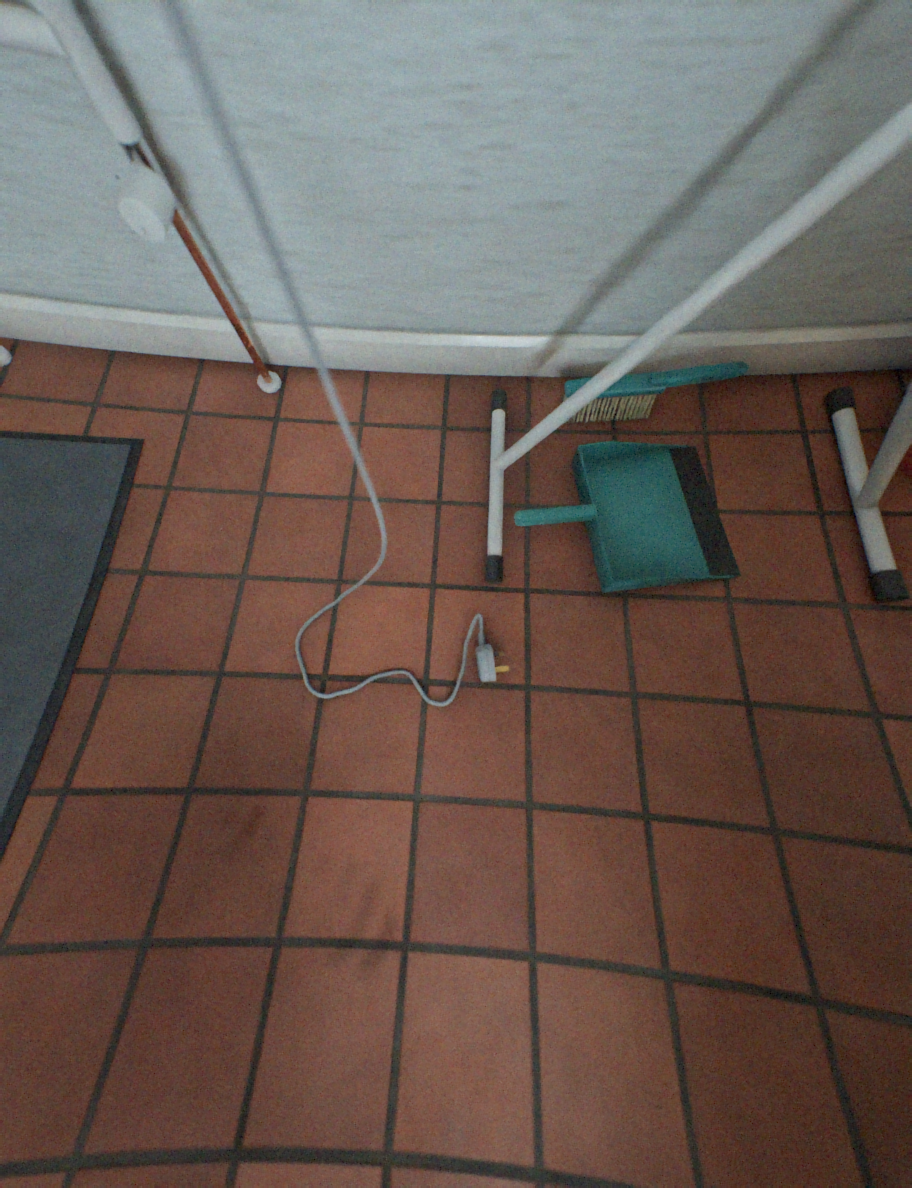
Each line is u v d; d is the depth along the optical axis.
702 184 0.568
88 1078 0.522
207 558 0.708
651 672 0.641
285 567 0.701
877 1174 0.497
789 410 0.781
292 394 0.810
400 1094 0.509
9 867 0.582
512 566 0.697
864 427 0.766
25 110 0.564
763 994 0.532
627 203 0.584
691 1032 0.522
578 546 0.707
